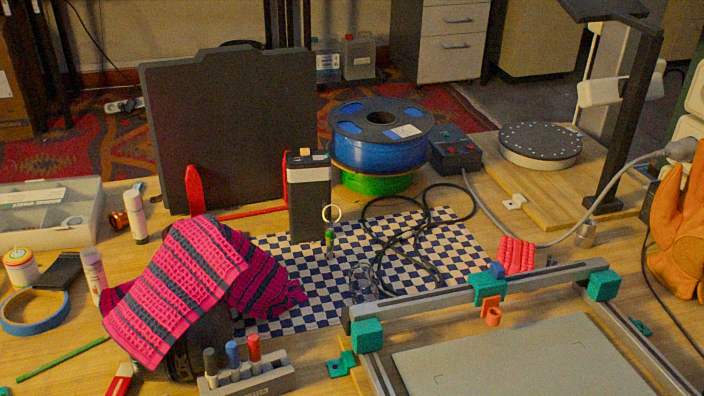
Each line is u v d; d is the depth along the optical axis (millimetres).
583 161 1212
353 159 1057
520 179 1148
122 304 708
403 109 1130
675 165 851
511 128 1257
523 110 3249
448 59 3365
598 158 1223
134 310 687
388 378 712
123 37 3332
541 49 3422
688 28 3652
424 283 904
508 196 1118
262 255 788
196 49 3485
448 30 3268
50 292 868
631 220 1056
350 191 1119
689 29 3658
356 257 955
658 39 886
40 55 3160
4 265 927
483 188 1140
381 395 691
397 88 3474
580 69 3795
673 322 843
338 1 3578
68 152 2764
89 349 785
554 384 724
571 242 999
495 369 743
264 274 796
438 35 3274
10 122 2803
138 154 2759
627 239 1008
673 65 3855
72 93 3342
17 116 2798
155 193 1109
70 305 851
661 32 881
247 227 1022
